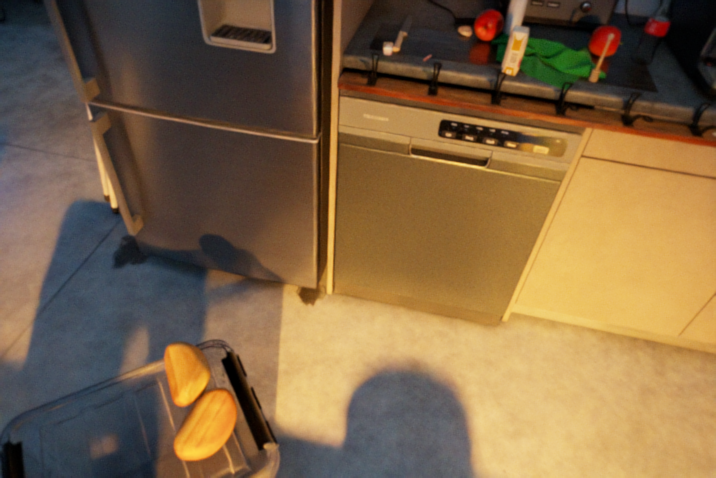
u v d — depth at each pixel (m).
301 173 1.396
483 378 1.606
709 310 1.534
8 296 1.729
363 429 1.459
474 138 1.226
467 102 1.154
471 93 1.187
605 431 1.499
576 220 1.415
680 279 1.477
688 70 1.232
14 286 1.761
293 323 1.717
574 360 1.676
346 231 1.549
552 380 1.615
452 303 1.670
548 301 1.660
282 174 1.411
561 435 1.482
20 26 3.332
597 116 1.142
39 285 1.771
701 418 1.549
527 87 1.165
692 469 1.431
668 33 1.390
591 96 1.147
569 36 1.383
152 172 1.515
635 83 1.189
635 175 1.281
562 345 1.717
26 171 2.229
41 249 1.896
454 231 1.453
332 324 1.724
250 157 1.390
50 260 1.859
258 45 1.151
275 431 1.439
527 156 1.234
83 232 1.975
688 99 1.146
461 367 1.630
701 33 1.203
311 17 1.092
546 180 1.271
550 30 1.407
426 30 1.351
